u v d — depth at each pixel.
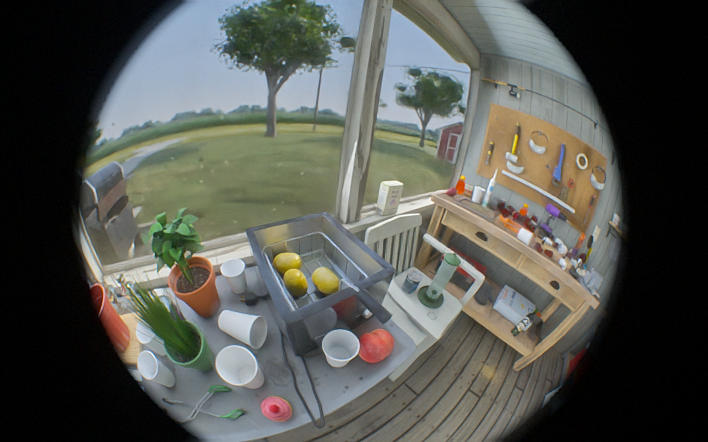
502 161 1.135
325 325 0.333
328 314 0.317
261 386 0.258
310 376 0.310
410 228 1.041
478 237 0.977
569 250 0.665
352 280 0.536
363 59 0.556
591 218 0.494
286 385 0.279
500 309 0.979
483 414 0.425
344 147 0.742
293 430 0.439
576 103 0.385
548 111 0.663
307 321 0.287
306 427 0.475
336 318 0.345
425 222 1.388
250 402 0.210
